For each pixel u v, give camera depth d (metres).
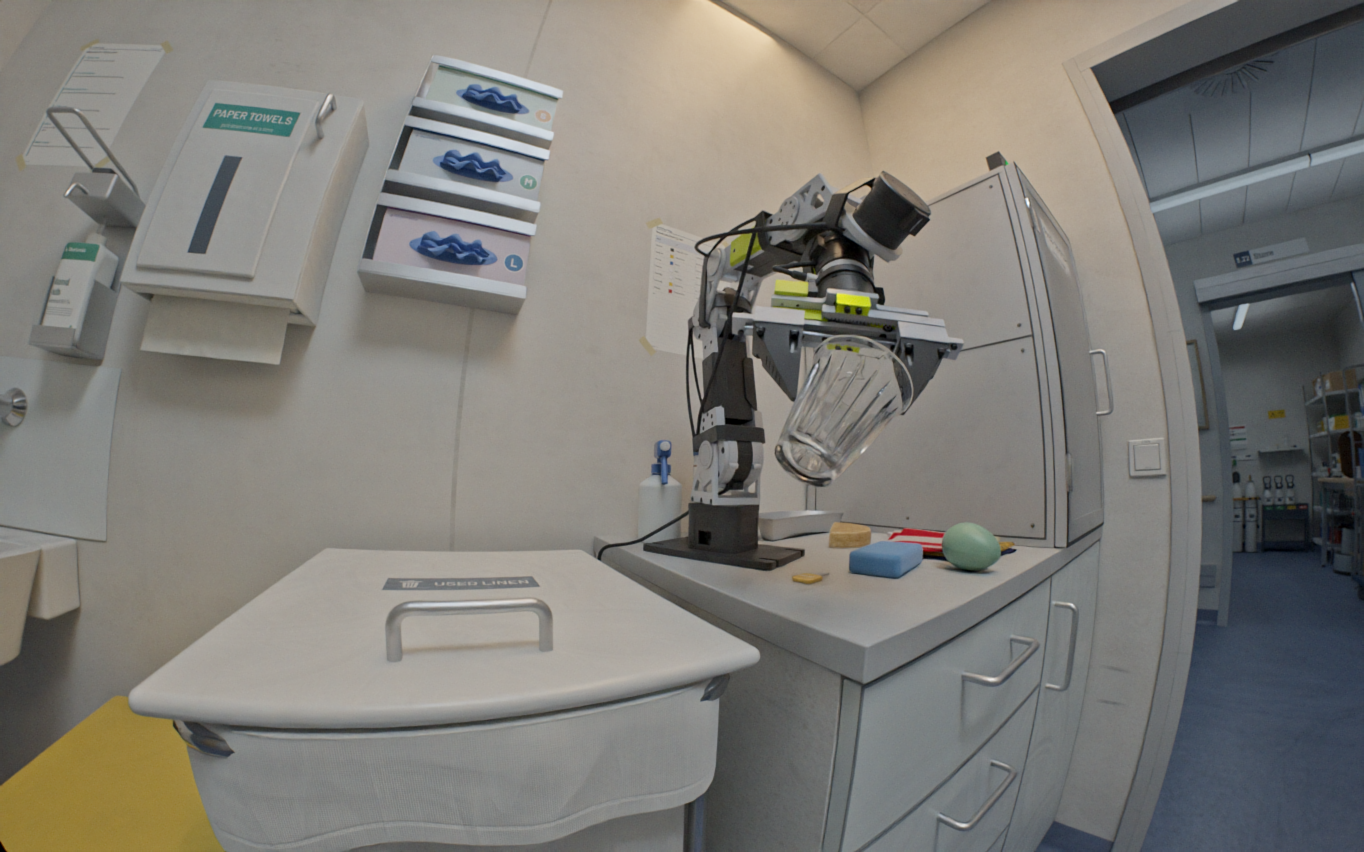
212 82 0.355
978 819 0.300
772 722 0.329
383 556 0.475
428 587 0.374
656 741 0.233
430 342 0.642
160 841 0.142
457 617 0.307
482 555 0.553
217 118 0.364
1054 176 0.860
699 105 1.001
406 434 0.611
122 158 0.344
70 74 0.246
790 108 1.205
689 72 0.999
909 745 0.292
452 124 0.624
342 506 0.548
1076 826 0.600
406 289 0.593
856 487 0.898
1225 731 0.746
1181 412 0.613
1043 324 0.583
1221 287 1.621
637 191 0.876
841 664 0.274
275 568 0.481
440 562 0.485
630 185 0.868
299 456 0.521
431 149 0.589
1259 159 1.026
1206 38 0.473
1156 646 0.592
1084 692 0.696
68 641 0.262
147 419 0.390
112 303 0.350
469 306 0.674
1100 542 0.748
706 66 1.036
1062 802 0.652
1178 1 0.470
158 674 0.117
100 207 0.298
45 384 0.283
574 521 0.739
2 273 0.223
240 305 0.439
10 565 0.172
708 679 0.272
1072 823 0.611
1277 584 1.733
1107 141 0.715
